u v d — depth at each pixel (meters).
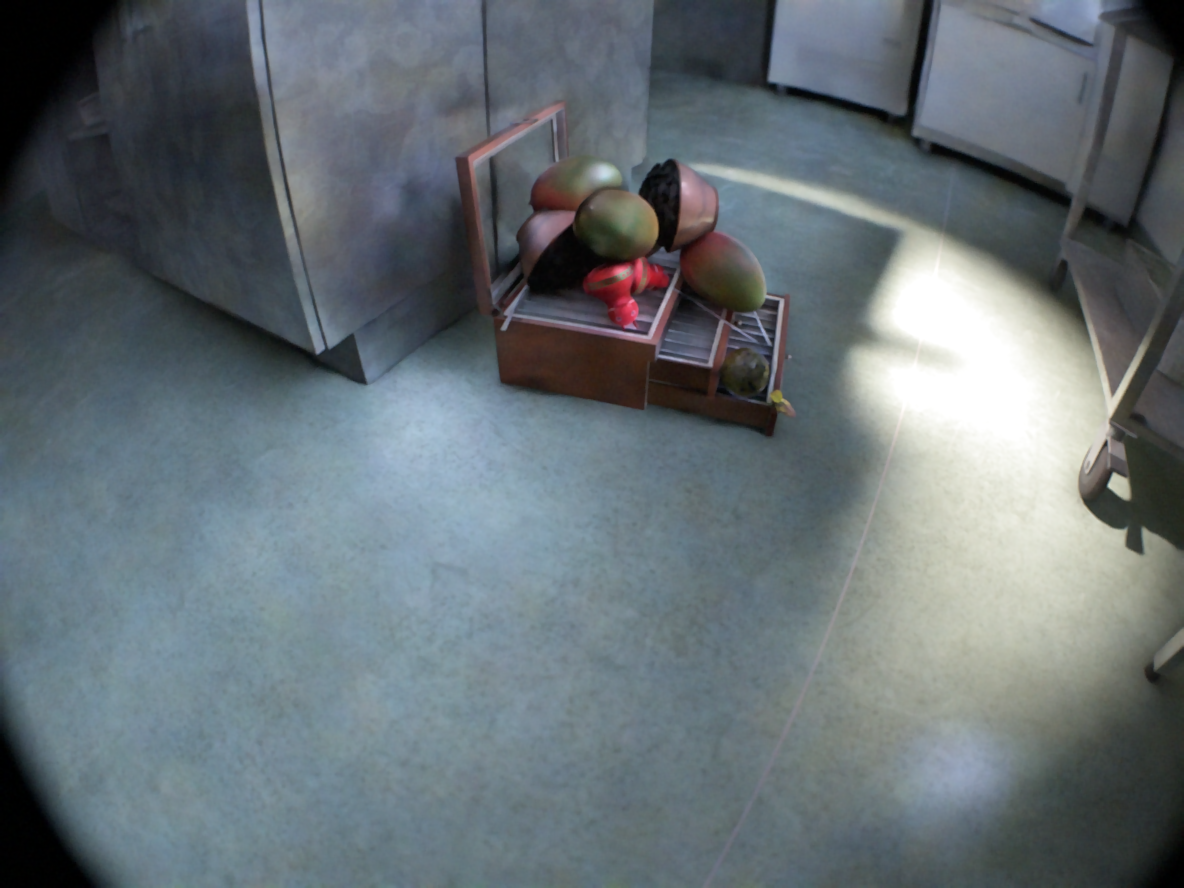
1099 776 0.456
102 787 0.397
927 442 0.837
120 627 0.545
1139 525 0.722
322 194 0.656
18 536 0.609
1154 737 0.474
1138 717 0.498
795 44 2.439
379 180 0.730
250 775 0.458
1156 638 0.575
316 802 0.453
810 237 1.324
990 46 1.673
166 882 0.349
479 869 0.430
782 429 0.842
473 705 0.546
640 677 0.578
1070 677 0.553
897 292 1.165
